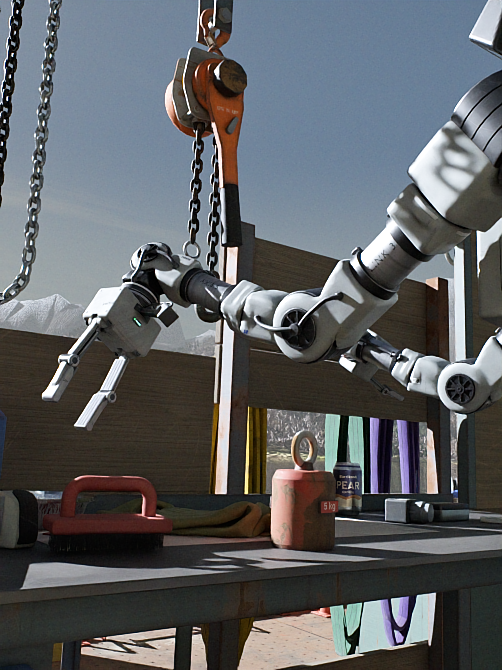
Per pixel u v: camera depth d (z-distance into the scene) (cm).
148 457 139.3
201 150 115.4
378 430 196.7
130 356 99.9
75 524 78.2
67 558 75.8
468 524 137.3
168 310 93.6
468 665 167.6
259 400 164.3
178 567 72.8
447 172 70.5
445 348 201.4
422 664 186.3
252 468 168.9
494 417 210.6
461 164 69.3
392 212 75.9
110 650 318.3
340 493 149.3
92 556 77.9
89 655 309.3
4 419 93.1
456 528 127.9
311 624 382.9
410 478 201.4
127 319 97.2
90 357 134.5
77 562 73.4
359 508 149.3
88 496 111.5
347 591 86.3
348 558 84.2
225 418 154.1
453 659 167.0
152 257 102.5
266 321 89.7
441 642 184.9
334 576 85.4
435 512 140.9
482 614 197.5
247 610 77.1
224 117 112.8
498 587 203.5
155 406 141.7
